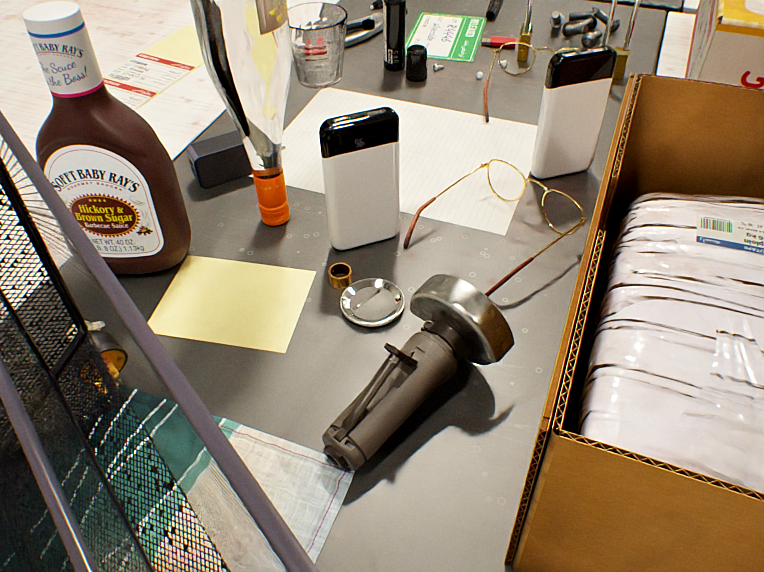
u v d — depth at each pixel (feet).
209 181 2.354
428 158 2.483
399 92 2.834
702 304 1.515
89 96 1.694
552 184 2.359
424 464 1.586
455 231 2.187
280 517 0.387
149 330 0.490
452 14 3.383
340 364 1.803
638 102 1.884
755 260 1.615
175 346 1.857
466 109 2.728
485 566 1.414
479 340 1.601
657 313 1.509
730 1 2.111
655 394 1.342
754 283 1.558
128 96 2.838
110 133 1.736
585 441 1.015
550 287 1.998
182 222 1.994
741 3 2.099
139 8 3.496
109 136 1.737
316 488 1.544
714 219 1.737
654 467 0.985
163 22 3.368
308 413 1.693
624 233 1.771
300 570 0.365
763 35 2.008
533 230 2.184
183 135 2.622
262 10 1.648
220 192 2.356
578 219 2.221
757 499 0.946
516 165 2.443
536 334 1.868
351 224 2.051
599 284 1.986
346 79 2.922
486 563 1.418
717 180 1.956
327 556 1.434
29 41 3.238
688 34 3.182
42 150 1.771
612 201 2.134
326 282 2.028
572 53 2.085
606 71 2.122
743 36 2.031
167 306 1.964
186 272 2.065
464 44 3.138
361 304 1.941
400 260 2.092
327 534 1.465
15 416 0.553
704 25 2.468
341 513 1.503
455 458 1.596
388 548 1.444
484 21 3.313
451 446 1.620
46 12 1.584
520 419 1.671
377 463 1.590
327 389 1.745
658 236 1.707
